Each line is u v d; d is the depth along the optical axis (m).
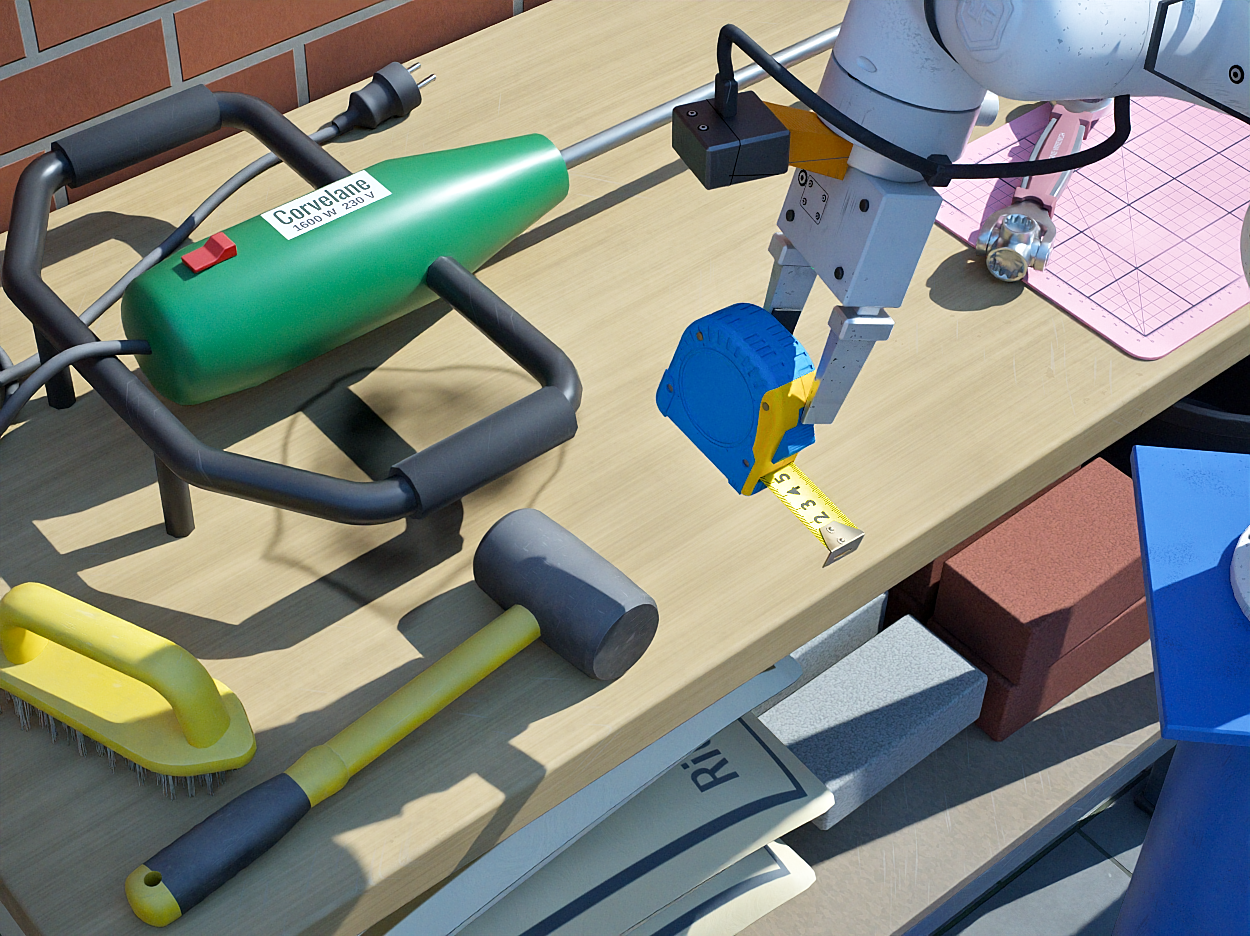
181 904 1.055
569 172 1.516
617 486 1.294
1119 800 2.200
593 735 1.158
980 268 1.452
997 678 1.927
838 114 0.945
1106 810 2.191
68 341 1.247
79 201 1.476
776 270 1.089
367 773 1.135
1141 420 1.396
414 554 1.249
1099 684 2.027
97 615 1.098
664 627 1.215
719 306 1.416
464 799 1.125
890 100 0.972
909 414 1.347
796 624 1.236
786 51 1.500
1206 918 1.353
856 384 1.365
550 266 1.441
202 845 1.068
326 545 1.252
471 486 1.189
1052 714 1.999
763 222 1.482
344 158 1.520
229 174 1.503
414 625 1.210
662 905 1.605
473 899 1.451
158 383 1.270
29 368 1.333
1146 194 1.513
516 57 1.616
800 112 1.003
